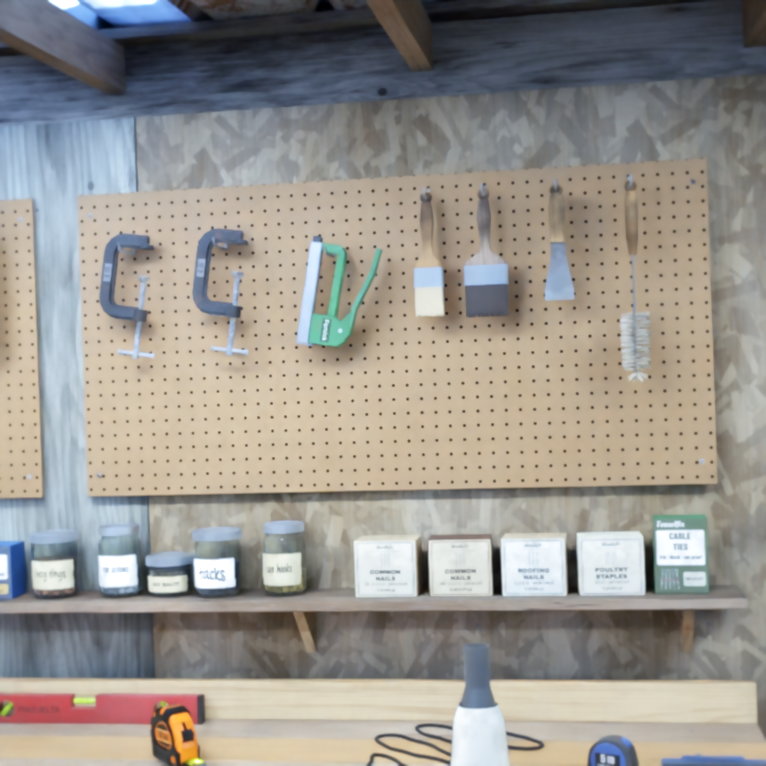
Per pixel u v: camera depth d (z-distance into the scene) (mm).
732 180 2251
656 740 2113
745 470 2251
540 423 2285
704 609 2264
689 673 2269
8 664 2471
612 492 2288
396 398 2326
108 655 2439
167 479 2395
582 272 2271
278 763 2056
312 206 2347
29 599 2358
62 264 2447
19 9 1996
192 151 2405
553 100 2299
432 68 2353
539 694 2252
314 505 2374
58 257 2448
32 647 2463
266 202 2361
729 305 2253
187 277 2386
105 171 2432
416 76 2367
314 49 2397
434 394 2315
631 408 2260
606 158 2285
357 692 2303
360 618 2362
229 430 2375
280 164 2379
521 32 2336
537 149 2304
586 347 2271
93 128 2435
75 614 2449
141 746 2182
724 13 2280
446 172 2330
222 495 2401
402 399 2324
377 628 2357
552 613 2306
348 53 2387
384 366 2329
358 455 2338
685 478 2246
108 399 2412
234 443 2374
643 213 2254
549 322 2281
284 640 2385
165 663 2422
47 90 2481
